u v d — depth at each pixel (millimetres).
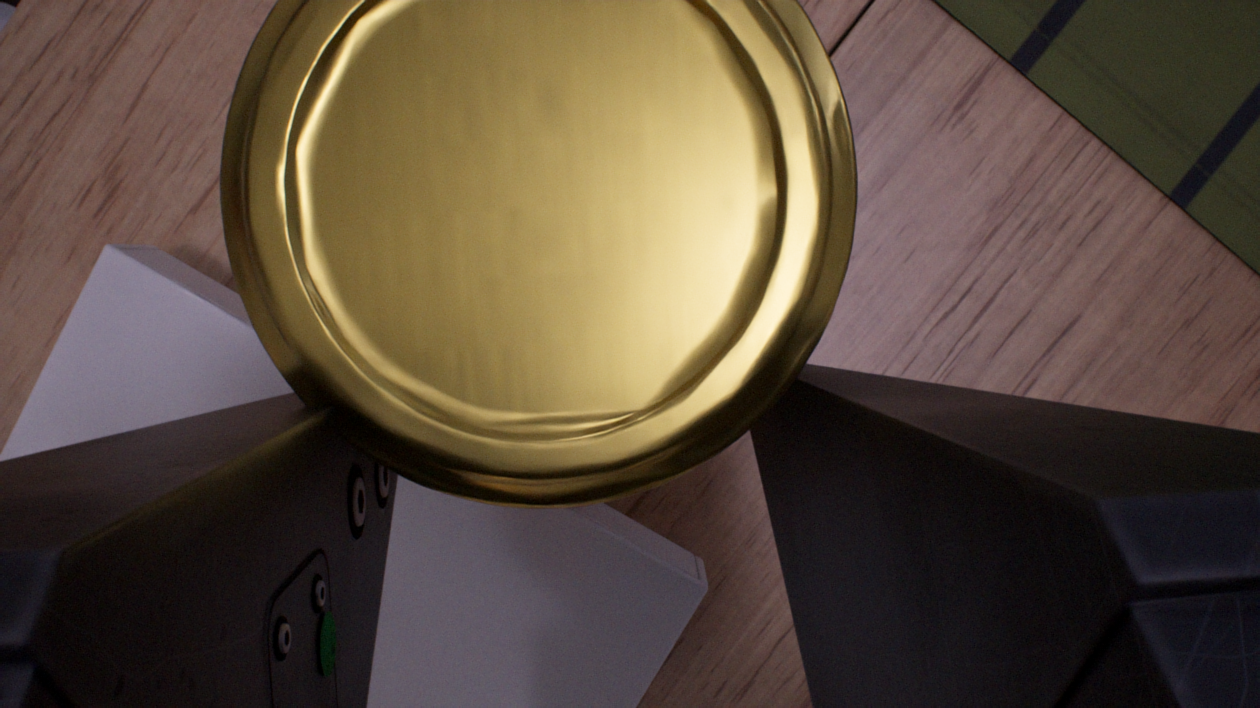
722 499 232
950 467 67
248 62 96
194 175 225
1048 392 228
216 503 65
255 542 73
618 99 96
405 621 187
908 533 76
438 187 97
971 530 64
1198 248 224
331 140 96
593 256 97
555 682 188
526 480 99
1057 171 223
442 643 187
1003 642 59
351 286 98
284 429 83
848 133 97
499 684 188
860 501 88
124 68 222
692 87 95
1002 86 221
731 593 234
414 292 98
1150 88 219
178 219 226
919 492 73
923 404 86
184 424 89
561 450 98
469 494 101
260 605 73
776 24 94
